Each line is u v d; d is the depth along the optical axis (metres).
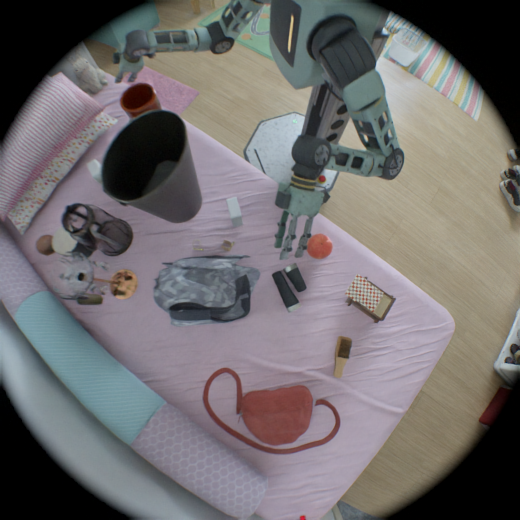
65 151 0.812
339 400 0.760
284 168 1.213
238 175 0.886
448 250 1.415
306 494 0.708
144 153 0.703
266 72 1.623
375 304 0.755
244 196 0.872
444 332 0.794
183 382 0.769
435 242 1.422
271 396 0.692
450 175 1.498
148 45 0.688
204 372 0.775
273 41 0.641
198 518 0.589
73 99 0.687
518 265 1.400
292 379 0.773
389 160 0.666
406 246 1.418
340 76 0.471
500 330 1.332
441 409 1.261
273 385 0.770
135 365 0.777
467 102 1.607
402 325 0.798
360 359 0.781
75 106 0.700
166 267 0.832
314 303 0.811
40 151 0.690
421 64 1.659
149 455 0.604
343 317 0.803
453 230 1.436
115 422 0.616
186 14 1.747
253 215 0.860
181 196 0.678
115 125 0.926
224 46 0.828
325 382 0.766
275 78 1.613
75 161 0.861
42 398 0.593
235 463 0.646
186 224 0.854
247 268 0.797
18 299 0.677
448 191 1.479
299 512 0.696
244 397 0.722
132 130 0.615
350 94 0.508
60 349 0.655
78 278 0.606
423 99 1.600
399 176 1.492
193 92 1.589
